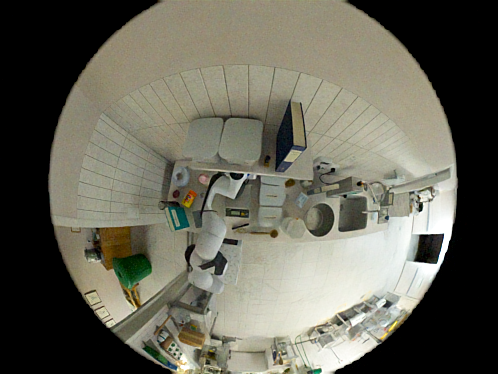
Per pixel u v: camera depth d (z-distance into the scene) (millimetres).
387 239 1697
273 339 1207
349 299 1415
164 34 74
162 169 950
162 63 167
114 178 428
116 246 1107
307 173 515
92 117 157
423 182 632
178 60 177
